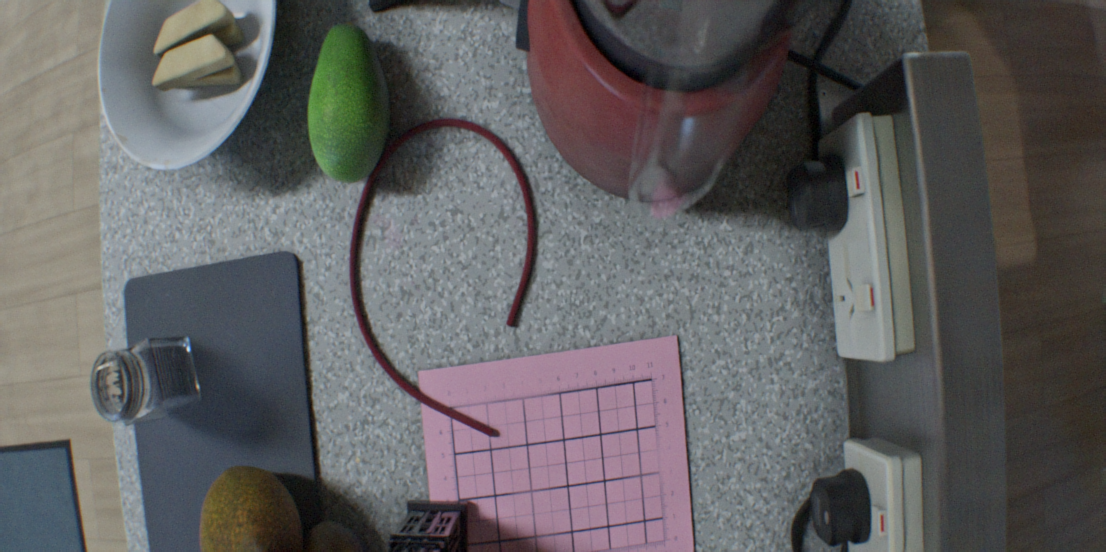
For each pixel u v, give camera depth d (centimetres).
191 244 50.2
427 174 50.3
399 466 49.8
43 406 140.6
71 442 140.4
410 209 50.3
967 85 37.8
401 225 50.2
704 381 49.9
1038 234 141.2
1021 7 142.7
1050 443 139.8
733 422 49.8
